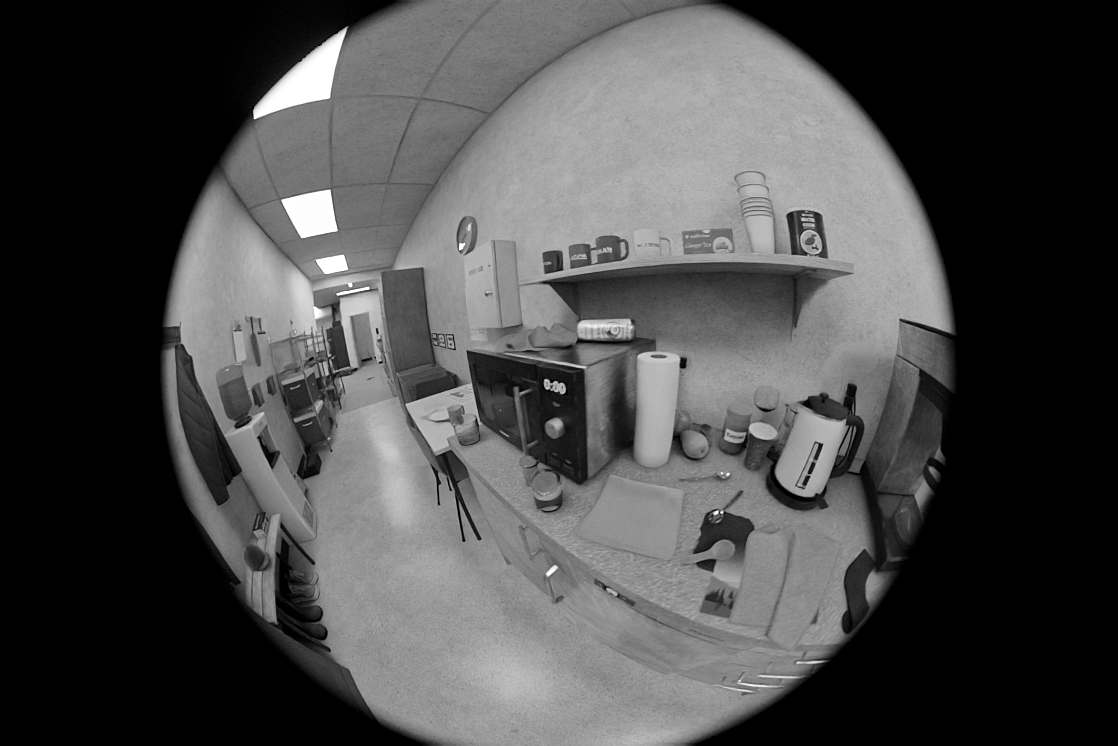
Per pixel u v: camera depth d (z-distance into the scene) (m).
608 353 0.535
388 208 1.985
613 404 0.540
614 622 0.354
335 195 1.218
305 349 2.587
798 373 0.438
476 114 0.965
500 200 1.151
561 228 0.914
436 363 2.797
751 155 0.337
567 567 0.412
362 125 0.616
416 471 1.820
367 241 2.696
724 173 0.425
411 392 1.844
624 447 0.647
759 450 0.416
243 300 0.703
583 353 0.554
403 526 1.195
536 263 1.076
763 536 0.251
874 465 0.164
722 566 0.242
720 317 0.586
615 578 0.279
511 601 0.788
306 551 0.649
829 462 0.237
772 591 0.148
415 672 0.265
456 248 1.681
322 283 3.448
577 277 0.737
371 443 2.225
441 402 1.493
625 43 0.309
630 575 0.279
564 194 0.849
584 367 0.448
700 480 0.463
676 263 0.453
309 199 1.002
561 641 0.570
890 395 0.154
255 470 0.516
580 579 0.389
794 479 0.297
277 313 1.516
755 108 0.229
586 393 0.461
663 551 0.306
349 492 1.391
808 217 0.235
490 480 0.548
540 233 1.007
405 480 1.682
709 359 0.641
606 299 0.861
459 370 2.181
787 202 0.328
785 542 0.218
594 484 0.515
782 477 0.332
